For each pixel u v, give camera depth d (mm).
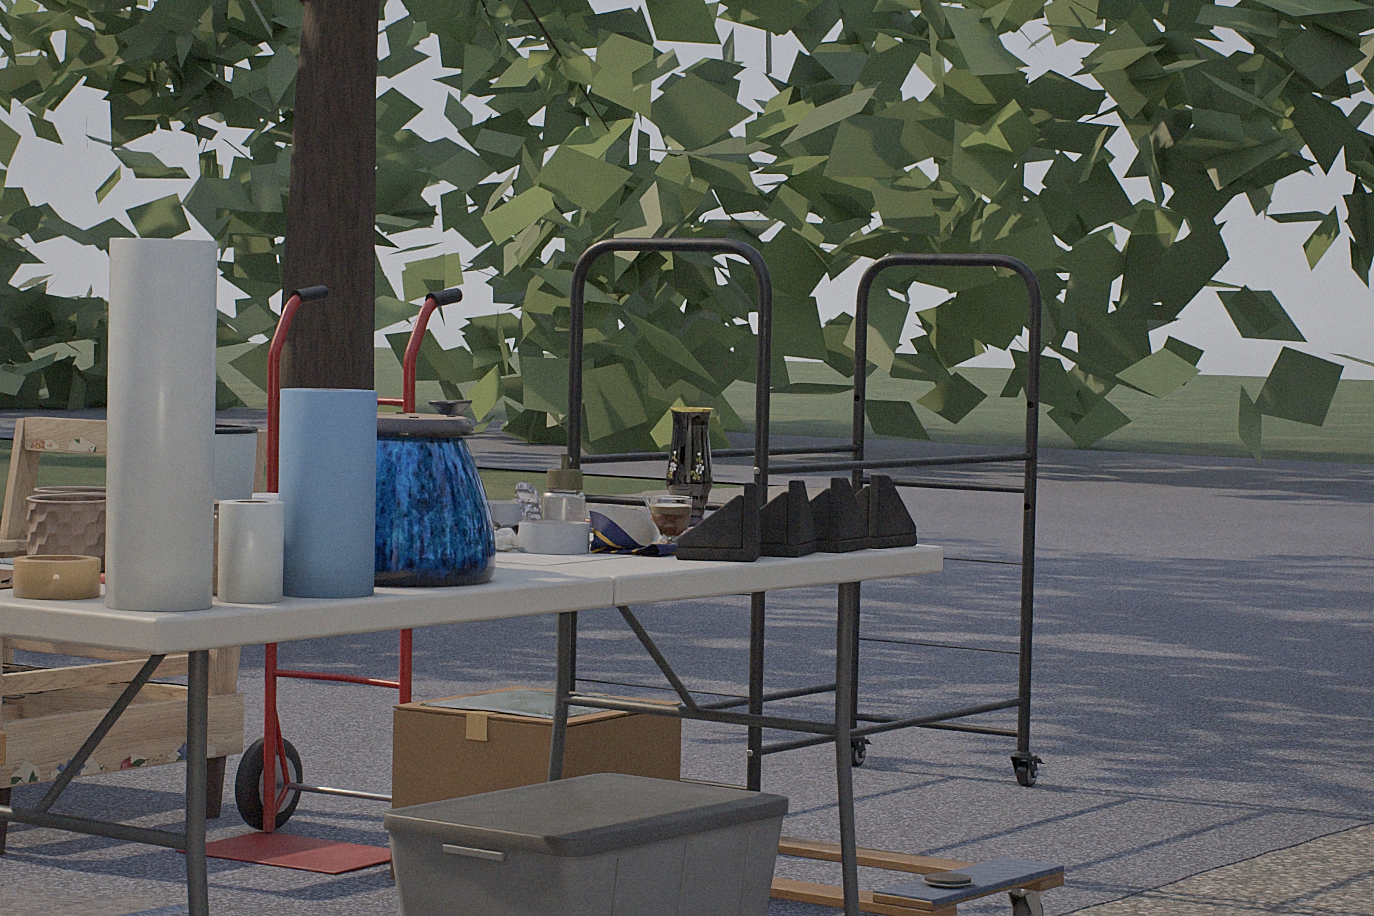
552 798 5109
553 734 5445
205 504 3819
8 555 7175
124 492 3789
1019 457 7378
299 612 3910
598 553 4820
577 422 6712
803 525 4864
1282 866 6489
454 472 4230
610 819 4912
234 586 3914
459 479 4233
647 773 6129
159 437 3777
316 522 4000
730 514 4736
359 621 4002
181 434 3786
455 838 4826
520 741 5925
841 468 6709
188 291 3781
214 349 3831
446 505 4206
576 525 4793
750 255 6445
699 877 4982
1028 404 7441
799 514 4839
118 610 3793
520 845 4750
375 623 4027
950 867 5711
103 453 7045
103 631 3766
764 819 5110
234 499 4403
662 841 4882
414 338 6310
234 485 4399
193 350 3790
